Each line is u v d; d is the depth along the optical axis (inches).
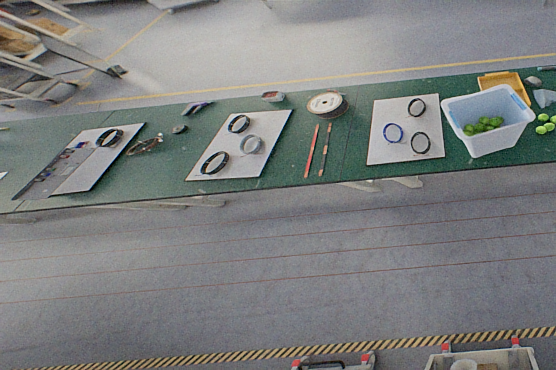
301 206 71.90
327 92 53.23
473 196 69.70
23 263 68.05
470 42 114.94
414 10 137.58
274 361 51.41
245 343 53.60
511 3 133.94
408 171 43.08
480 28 121.43
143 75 119.35
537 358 48.61
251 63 118.41
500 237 62.61
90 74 123.54
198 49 130.12
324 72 109.71
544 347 49.50
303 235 66.76
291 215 70.47
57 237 71.93
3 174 49.74
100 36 148.11
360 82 103.63
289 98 57.12
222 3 163.53
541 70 56.25
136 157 49.86
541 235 62.15
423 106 50.36
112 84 116.78
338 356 51.10
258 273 61.89
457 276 58.15
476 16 128.57
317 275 60.58
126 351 54.37
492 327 52.01
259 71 113.96
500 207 67.22
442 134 46.88
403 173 42.92
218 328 55.61
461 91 54.13
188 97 106.45
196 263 64.50
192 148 50.15
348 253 63.10
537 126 46.80
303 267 61.92
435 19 129.94
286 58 118.68
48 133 56.25
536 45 109.66
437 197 70.35
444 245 62.49
